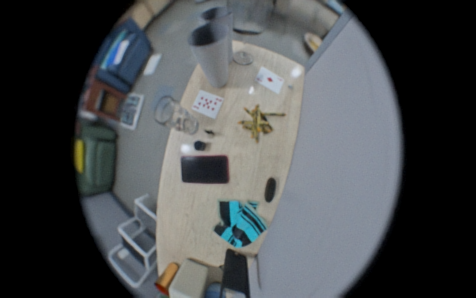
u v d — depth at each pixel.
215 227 0.267
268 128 0.281
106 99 0.660
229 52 0.243
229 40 0.205
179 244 0.266
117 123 0.895
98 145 0.556
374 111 0.058
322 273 0.065
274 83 0.286
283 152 0.278
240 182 0.275
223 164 0.268
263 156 0.278
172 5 0.999
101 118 0.903
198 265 0.241
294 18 0.960
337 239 0.074
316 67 0.212
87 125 0.389
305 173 0.199
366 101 0.070
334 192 0.109
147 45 0.801
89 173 0.443
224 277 0.169
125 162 0.874
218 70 0.209
